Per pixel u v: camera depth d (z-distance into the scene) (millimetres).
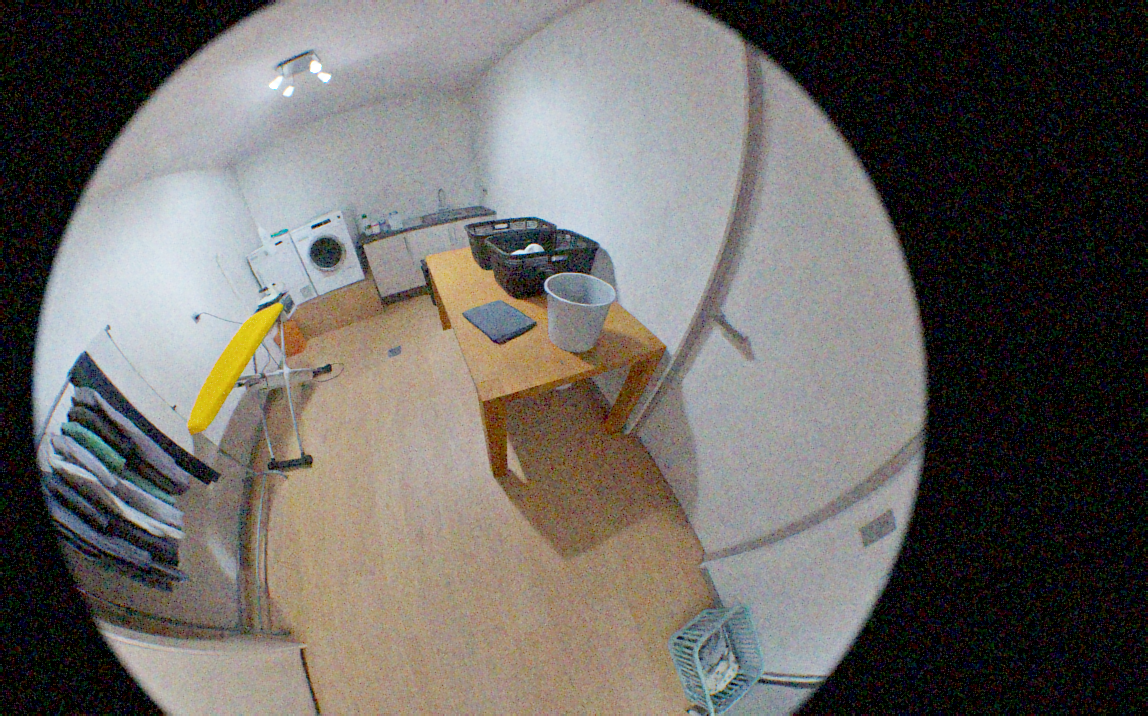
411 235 2389
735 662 359
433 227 2391
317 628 884
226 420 1428
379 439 1711
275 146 1343
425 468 1541
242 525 1158
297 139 1411
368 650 835
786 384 477
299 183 1836
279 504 1404
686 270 741
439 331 2459
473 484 1448
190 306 1090
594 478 1381
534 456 1524
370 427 1785
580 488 1355
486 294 1351
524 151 1394
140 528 305
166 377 855
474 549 1204
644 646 714
